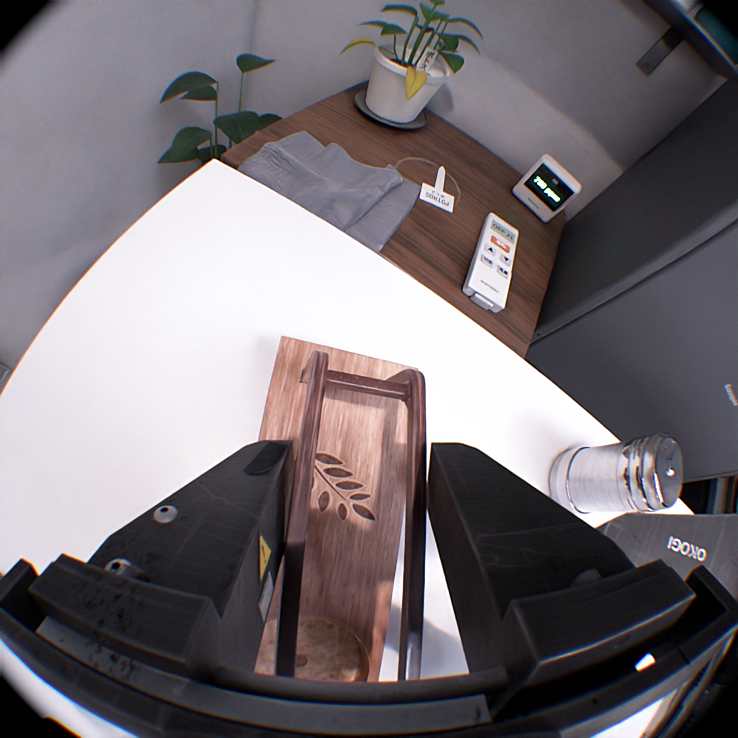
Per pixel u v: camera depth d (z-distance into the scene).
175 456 0.161
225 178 0.223
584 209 0.499
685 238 0.218
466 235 0.422
